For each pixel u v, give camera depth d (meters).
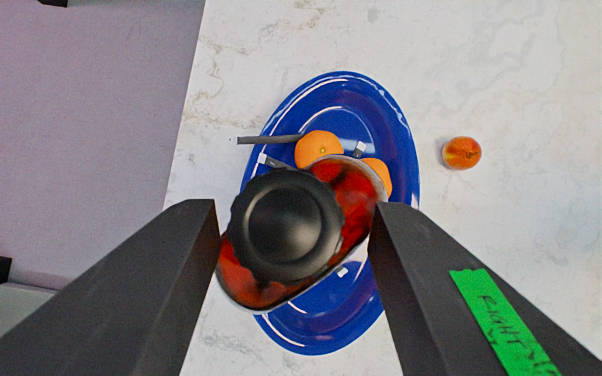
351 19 0.384
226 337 0.361
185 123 0.379
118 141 1.157
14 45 1.190
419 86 0.377
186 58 1.174
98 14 1.192
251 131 0.377
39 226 1.140
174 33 1.181
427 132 0.373
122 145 1.155
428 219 0.095
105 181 1.147
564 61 0.375
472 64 0.377
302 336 0.329
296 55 0.382
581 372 0.054
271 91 0.380
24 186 1.152
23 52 1.187
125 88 1.170
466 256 0.080
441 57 0.379
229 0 0.389
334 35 0.383
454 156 0.340
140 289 0.069
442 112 0.374
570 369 0.055
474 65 0.377
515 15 0.380
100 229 1.135
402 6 0.384
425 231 0.089
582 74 0.374
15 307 1.033
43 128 1.165
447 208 0.366
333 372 0.356
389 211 0.098
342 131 0.363
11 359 0.055
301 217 0.071
